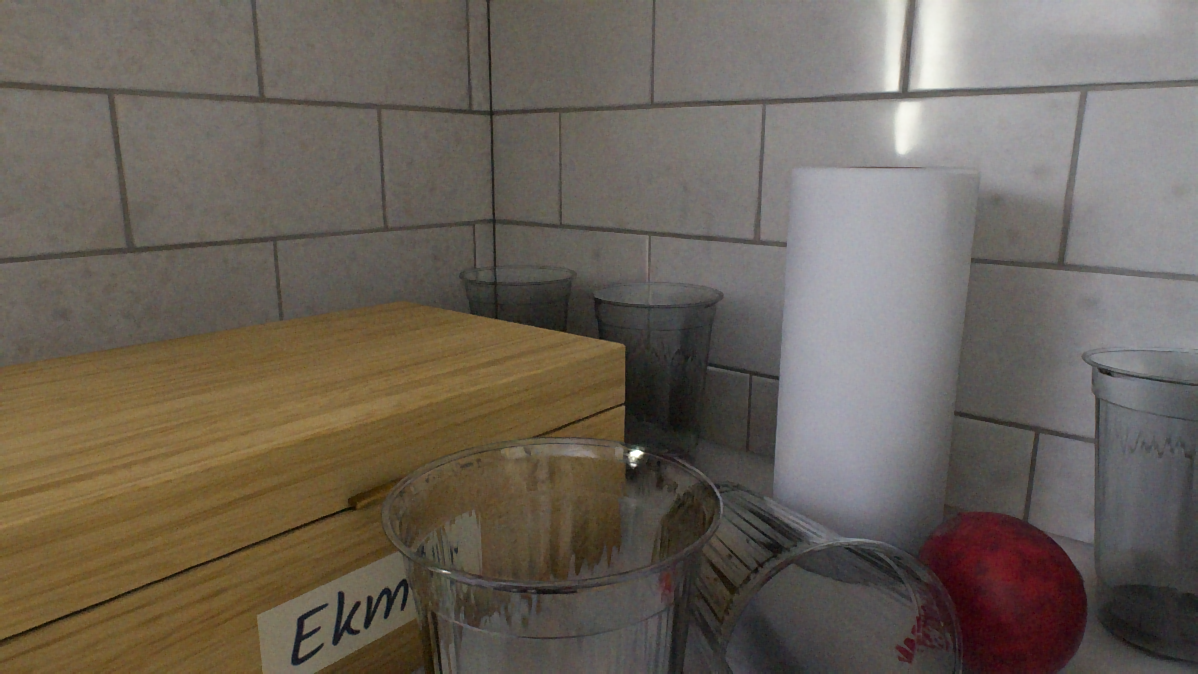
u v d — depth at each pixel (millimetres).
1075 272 468
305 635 312
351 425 315
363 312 535
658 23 621
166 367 397
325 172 632
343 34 627
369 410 332
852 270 401
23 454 282
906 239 390
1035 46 461
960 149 496
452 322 505
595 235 699
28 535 234
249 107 578
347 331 478
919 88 506
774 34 561
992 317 501
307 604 310
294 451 297
